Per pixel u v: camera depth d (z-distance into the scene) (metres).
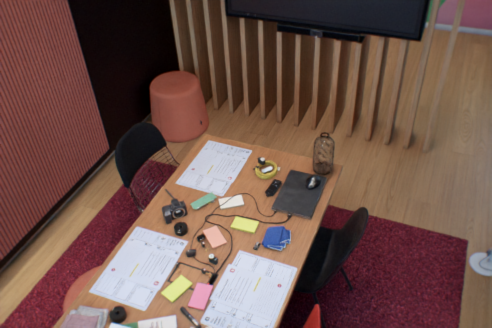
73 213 3.730
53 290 3.186
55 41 3.170
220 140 3.093
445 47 5.371
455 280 3.088
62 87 3.323
